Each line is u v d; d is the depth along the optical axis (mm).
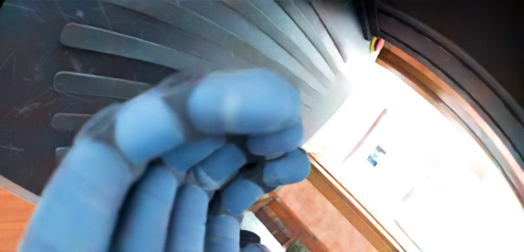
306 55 153
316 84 206
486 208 1405
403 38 145
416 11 92
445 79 137
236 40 99
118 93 70
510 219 809
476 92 99
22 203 85
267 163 63
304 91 196
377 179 3144
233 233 58
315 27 134
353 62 232
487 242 1019
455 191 2583
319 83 209
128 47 59
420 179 2859
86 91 55
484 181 1388
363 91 1319
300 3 105
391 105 2636
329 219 1038
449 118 725
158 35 67
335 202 1018
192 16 70
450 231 2012
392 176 3084
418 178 2934
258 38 109
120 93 71
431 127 1837
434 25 88
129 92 74
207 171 54
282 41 123
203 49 90
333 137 1611
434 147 2771
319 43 151
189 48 84
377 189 3593
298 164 59
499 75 57
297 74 168
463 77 104
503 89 60
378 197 3563
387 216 1365
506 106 67
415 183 3139
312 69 176
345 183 1258
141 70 73
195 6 68
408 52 162
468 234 1501
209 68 101
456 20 63
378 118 3253
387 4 113
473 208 1743
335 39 162
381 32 171
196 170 53
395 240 924
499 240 830
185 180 51
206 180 54
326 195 1049
